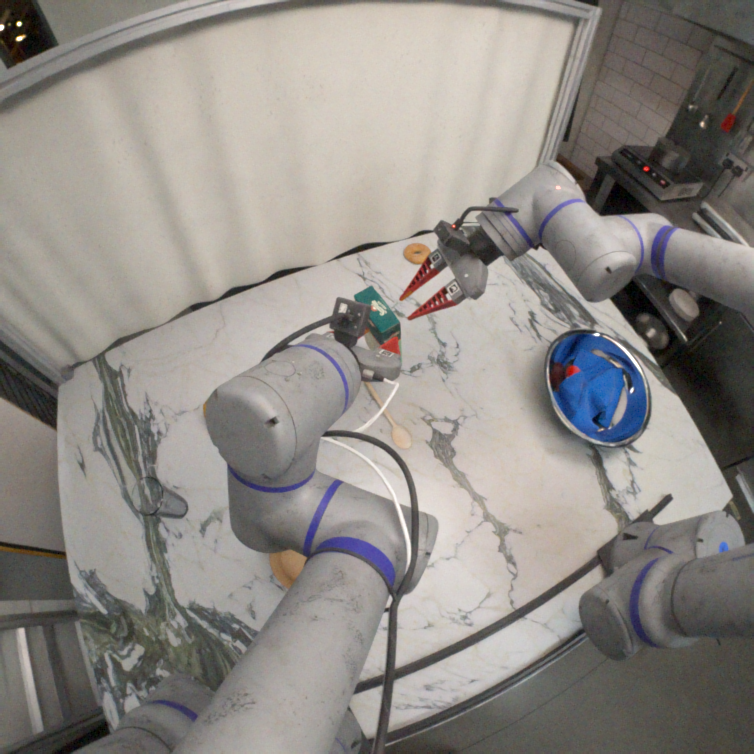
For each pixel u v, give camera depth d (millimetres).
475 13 575
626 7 1017
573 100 825
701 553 435
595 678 1056
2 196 472
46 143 456
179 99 550
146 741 241
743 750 741
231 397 297
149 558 719
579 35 638
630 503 779
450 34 619
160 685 386
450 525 780
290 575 719
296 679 173
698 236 346
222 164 735
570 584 680
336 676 189
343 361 407
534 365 974
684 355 1296
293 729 141
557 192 447
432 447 869
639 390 852
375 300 615
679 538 492
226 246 962
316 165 844
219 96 582
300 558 738
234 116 641
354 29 554
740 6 484
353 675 203
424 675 615
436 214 1170
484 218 522
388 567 316
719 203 1014
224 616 669
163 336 1027
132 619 638
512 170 1130
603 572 702
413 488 364
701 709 885
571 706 1005
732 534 442
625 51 1184
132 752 211
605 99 1488
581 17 571
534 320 1048
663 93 1149
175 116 576
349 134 804
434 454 860
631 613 395
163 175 676
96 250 735
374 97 736
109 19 598
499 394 933
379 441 399
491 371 965
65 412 898
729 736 789
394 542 345
